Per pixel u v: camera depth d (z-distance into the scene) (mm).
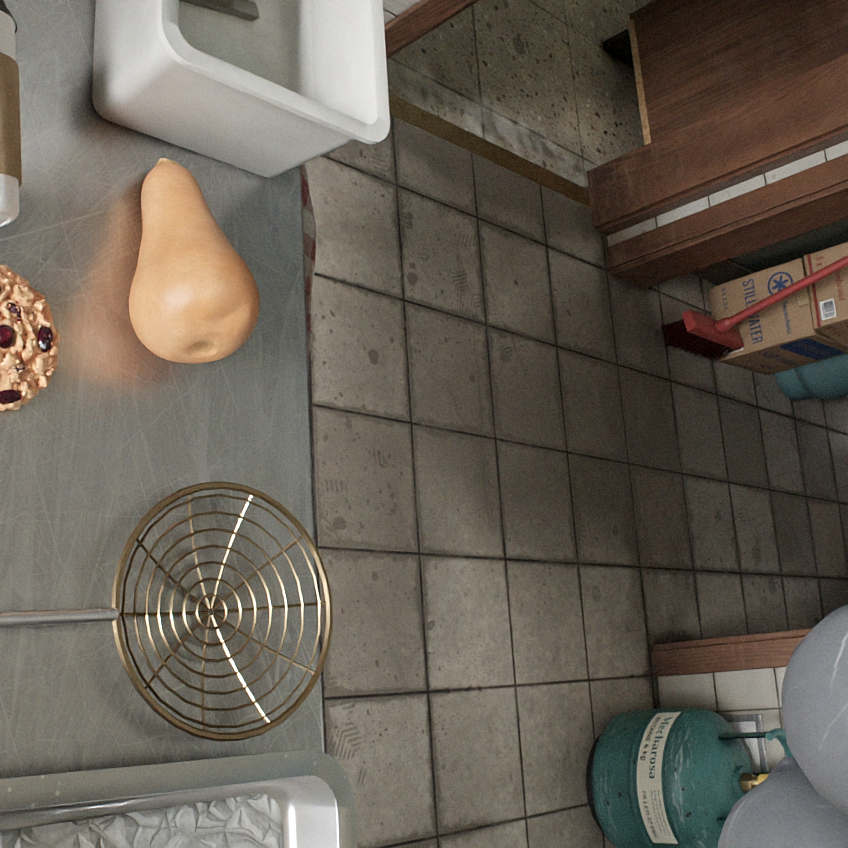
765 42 2599
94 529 530
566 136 2709
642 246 2644
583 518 2389
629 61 3037
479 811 1946
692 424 2851
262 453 619
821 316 2837
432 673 1938
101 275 566
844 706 58
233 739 534
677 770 2025
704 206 2546
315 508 1824
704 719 2113
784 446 3246
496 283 2347
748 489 3007
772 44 2584
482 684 2029
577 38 2871
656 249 2613
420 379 2094
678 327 2796
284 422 637
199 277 535
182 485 574
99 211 574
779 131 2363
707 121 2501
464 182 2345
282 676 572
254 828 553
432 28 1837
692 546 2711
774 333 2930
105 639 521
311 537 632
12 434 509
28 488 509
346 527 1866
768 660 2263
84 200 568
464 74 2440
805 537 3215
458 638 2009
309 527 633
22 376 509
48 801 442
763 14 2613
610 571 2421
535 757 2093
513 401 2297
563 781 2138
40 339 518
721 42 2690
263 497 582
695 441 2843
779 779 76
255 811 556
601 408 2543
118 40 563
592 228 2699
